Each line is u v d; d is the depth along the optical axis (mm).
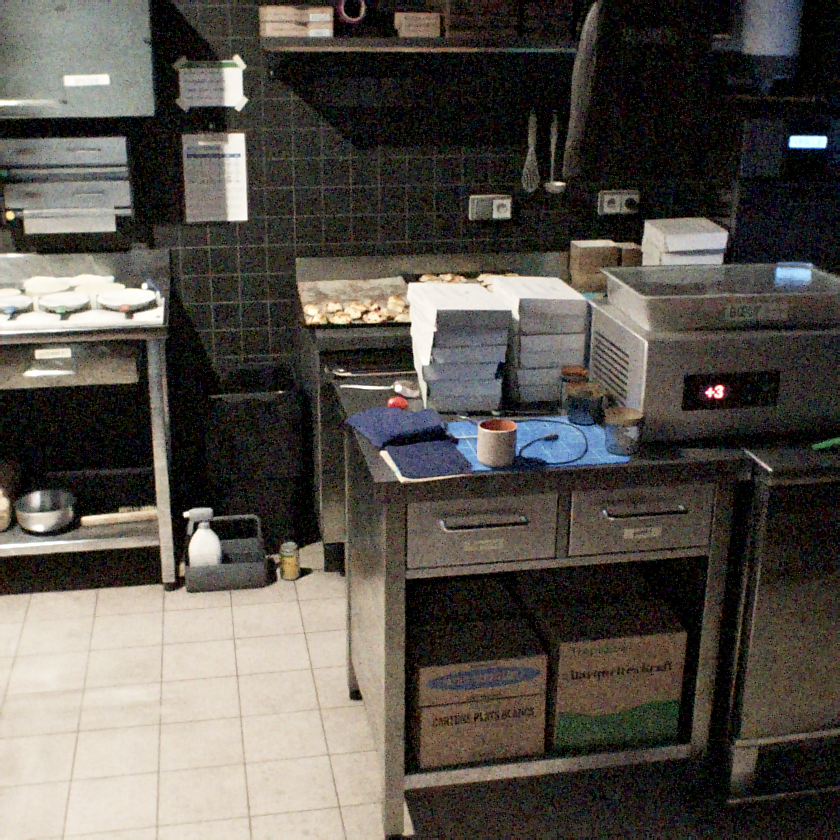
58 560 4007
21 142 3751
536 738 2633
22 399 4164
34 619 3610
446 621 2698
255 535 4023
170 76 3912
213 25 3885
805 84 4265
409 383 2828
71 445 4251
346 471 2972
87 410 4221
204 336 4215
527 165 4216
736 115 3684
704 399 2487
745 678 2554
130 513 3818
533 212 4297
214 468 3891
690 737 2688
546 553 2458
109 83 3546
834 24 4048
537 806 2768
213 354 4243
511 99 4150
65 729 3050
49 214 3878
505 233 4303
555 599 2762
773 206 3705
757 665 2545
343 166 4115
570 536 2457
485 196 4239
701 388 2476
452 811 2749
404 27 3665
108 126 3925
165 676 3305
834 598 2527
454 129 4146
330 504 3767
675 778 2874
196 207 4057
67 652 3426
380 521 2453
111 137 3798
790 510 2433
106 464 4299
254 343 4258
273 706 3166
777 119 3611
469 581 2893
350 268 4208
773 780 2687
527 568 2464
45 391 4171
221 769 2895
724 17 4197
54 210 3888
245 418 3856
